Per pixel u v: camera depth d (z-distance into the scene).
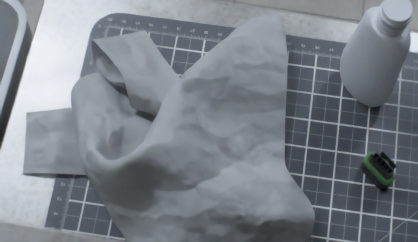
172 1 0.674
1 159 0.619
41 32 0.662
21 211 0.602
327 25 0.666
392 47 0.536
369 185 0.609
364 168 0.605
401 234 0.594
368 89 0.605
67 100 0.638
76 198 0.604
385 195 0.606
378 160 0.593
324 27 0.665
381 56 0.552
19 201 0.605
